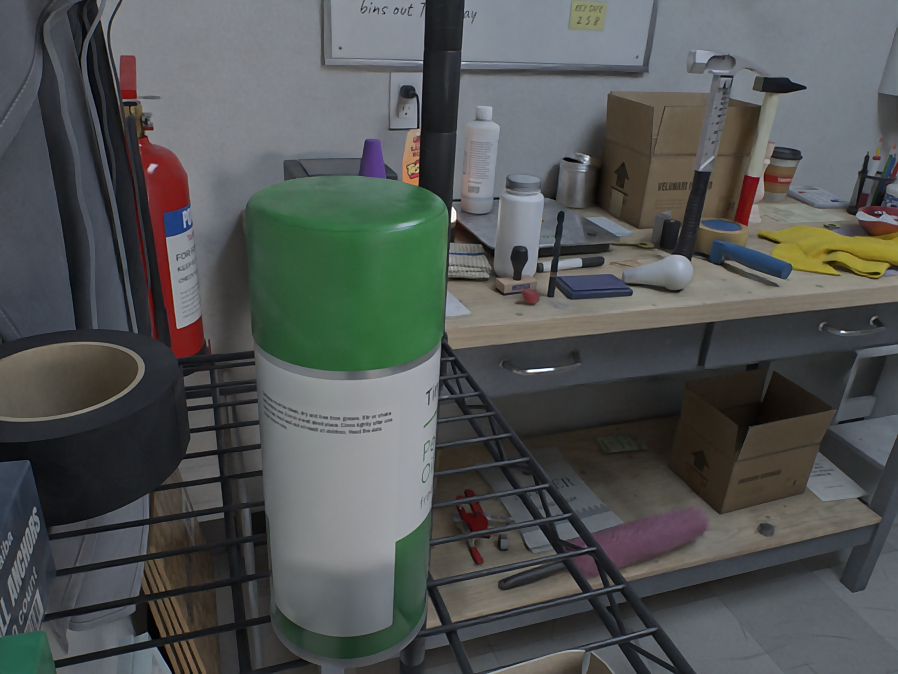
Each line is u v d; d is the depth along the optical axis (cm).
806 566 191.3
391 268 20.8
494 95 156.5
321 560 25.2
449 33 44.1
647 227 152.0
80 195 53.5
